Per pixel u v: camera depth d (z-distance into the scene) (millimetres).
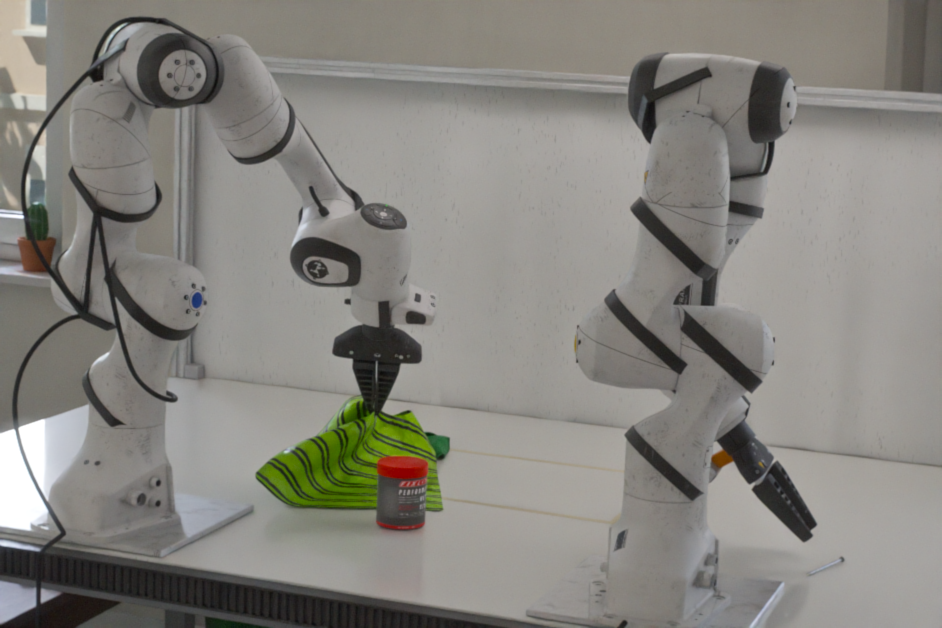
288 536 2739
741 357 2406
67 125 4423
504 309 3584
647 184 2383
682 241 2364
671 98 2411
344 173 3661
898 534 2888
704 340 2397
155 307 2640
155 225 4379
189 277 2655
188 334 2693
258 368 3786
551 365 3564
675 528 2428
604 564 2490
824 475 3237
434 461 3164
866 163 3313
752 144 2506
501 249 3572
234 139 2715
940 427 3337
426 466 2799
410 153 3614
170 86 2568
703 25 3869
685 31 3884
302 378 3764
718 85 2392
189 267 2667
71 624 3728
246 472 3090
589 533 2821
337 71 3597
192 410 3524
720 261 2400
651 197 2375
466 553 2693
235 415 3498
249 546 2681
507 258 3568
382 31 4116
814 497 3087
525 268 3563
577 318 3536
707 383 2409
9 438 3250
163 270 2650
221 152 3747
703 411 2413
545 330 3564
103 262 2605
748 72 2392
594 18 3947
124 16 4330
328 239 2813
